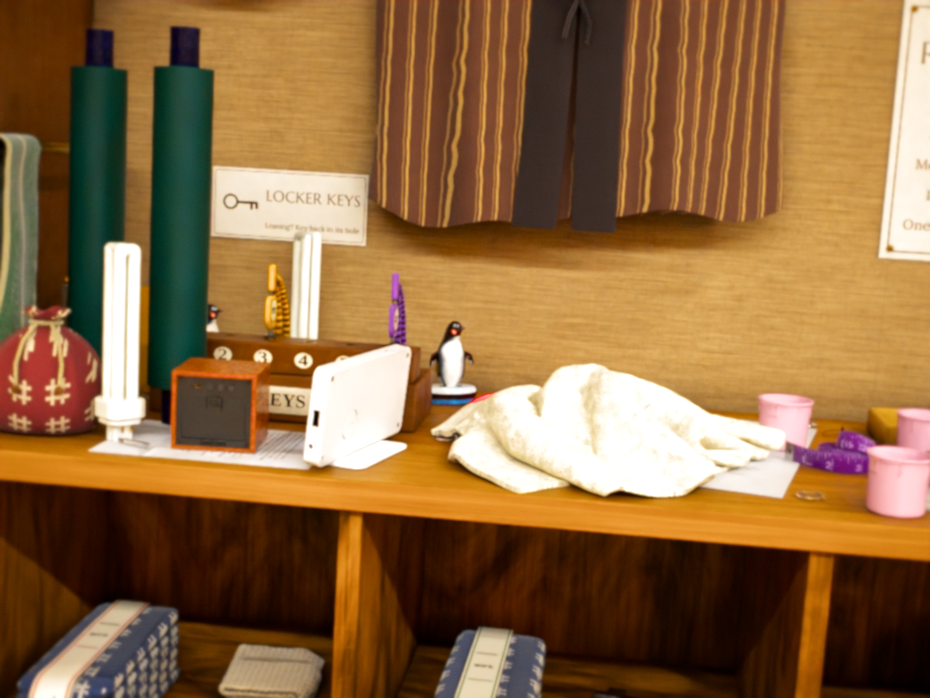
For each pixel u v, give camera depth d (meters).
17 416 1.039
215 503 1.412
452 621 1.400
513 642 1.208
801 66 1.296
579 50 1.231
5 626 1.188
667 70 1.221
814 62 1.294
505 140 1.254
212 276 1.397
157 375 1.103
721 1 1.213
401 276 1.373
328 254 1.379
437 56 1.261
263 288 1.392
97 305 1.164
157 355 1.101
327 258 1.379
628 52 1.230
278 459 1.022
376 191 1.292
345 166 1.363
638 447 1.026
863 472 1.089
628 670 1.350
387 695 1.189
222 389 1.026
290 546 1.409
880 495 0.955
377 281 1.377
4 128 1.184
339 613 1.001
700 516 0.944
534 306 1.361
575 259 1.349
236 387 1.026
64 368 1.041
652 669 1.356
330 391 0.974
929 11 1.273
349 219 1.369
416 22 1.258
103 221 1.155
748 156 1.244
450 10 1.246
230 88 1.365
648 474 1.010
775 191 1.250
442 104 1.267
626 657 1.383
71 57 1.317
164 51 1.368
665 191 1.232
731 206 1.250
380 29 1.271
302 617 1.419
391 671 1.204
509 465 1.022
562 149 1.247
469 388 1.293
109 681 1.081
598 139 1.236
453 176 1.269
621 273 1.346
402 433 1.144
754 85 1.235
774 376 1.342
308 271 1.312
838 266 1.319
